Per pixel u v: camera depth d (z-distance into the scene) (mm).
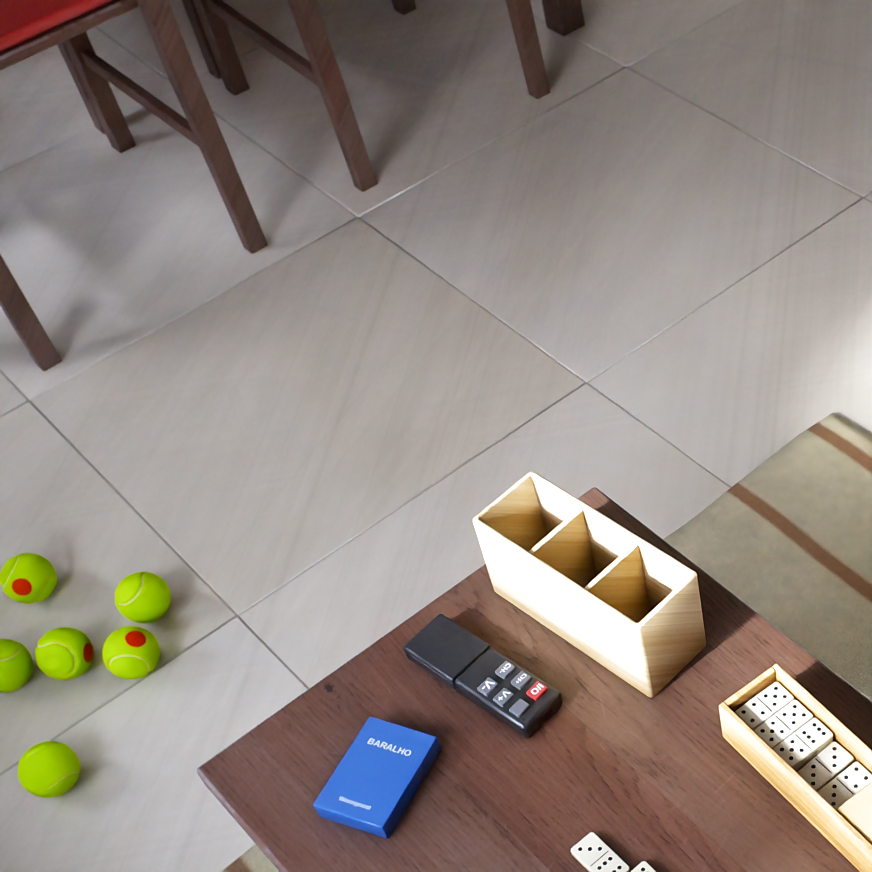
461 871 1162
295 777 1227
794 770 1151
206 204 2495
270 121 2645
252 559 1972
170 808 1728
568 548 1283
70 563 1986
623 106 2614
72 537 2016
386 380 2186
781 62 2677
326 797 1191
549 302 2280
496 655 1275
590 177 2483
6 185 2563
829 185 2433
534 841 1176
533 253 2360
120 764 1772
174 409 2171
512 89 2669
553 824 1185
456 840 1181
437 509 2012
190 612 1919
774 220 2381
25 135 2662
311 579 1944
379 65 2745
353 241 2406
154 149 2609
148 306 2328
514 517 1308
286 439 2117
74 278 2385
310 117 2646
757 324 2220
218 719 1806
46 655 1811
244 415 2154
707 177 2466
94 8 2067
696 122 2570
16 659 1818
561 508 1301
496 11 2847
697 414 2104
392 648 1309
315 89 2705
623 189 2457
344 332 2261
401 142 2580
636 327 2232
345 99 2381
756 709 1201
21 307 2166
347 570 1951
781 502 1975
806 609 1860
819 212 2388
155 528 2019
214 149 2262
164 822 1716
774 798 1189
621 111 2604
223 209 2483
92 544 2006
